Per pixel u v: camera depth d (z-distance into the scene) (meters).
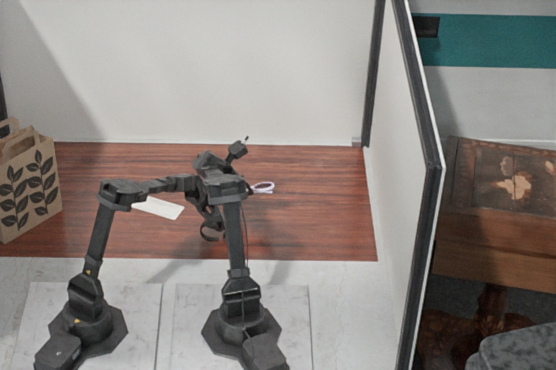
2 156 3.091
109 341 2.797
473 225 3.062
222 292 2.739
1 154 3.085
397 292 2.852
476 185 3.240
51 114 3.473
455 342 3.728
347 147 3.523
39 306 2.905
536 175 3.305
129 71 3.365
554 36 3.397
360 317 2.913
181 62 3.343
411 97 2.473
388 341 2.844
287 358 2.774
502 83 3.518
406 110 2.739
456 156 3.388
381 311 2.932
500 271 3.057
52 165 3.121
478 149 3.428
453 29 3.386
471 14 3.349
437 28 3.379
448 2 3.324
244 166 3.432
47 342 2.730
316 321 2.898
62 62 3.343
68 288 2.766
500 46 3.424
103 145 3.507
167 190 2.850
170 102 3.442
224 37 3.284
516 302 4.063
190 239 3.149
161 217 3.225
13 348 2.800
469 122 3.623
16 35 3.279
